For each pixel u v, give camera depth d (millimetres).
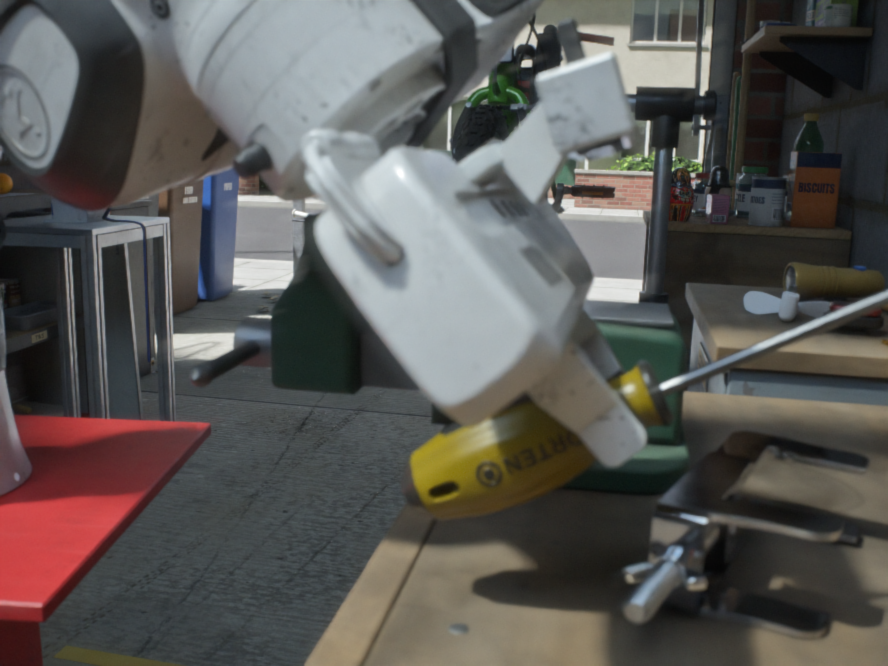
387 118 293
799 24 2691
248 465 2987
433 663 303
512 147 303
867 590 359
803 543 403
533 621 332
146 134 339
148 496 655
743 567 379
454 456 321
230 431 3333
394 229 231
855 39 1905
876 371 661
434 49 295
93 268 2382
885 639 322
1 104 344
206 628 1971
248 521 2544
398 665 301
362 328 535
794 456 405
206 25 290
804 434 564
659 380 482
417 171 235
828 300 883
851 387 670
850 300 916
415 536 403
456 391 229
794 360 671
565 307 273
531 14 342
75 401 2946
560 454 312
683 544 331
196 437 777
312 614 2047
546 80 265
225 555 2328
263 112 291
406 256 230
